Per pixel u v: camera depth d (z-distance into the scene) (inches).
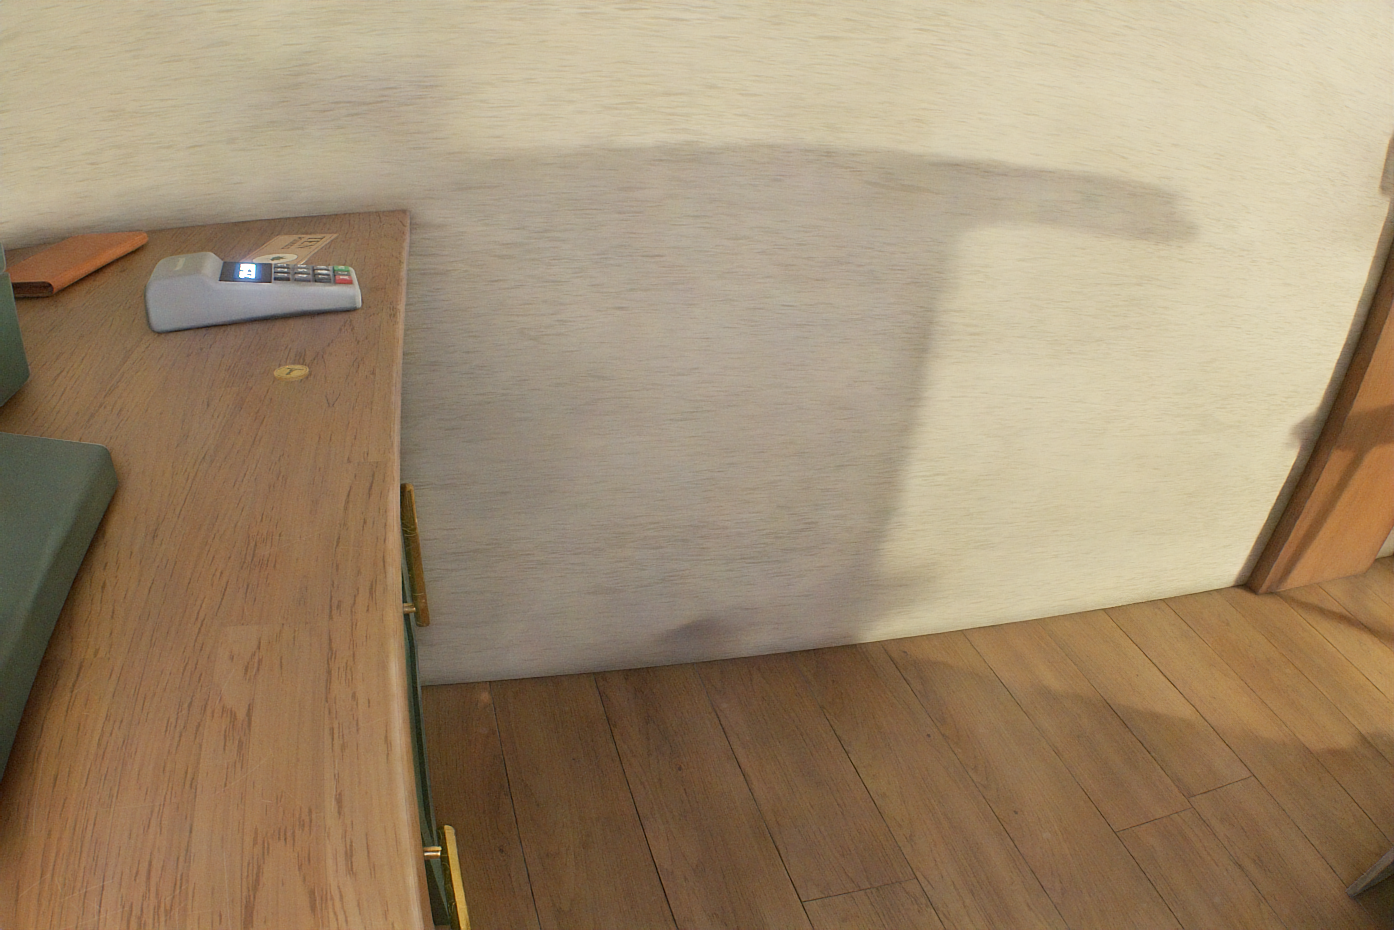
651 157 41.66
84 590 14.05
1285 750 57.09
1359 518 73.34
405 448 48.22
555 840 48.82
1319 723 59.67
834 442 54.90
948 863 48.72
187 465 18.17
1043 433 58.60
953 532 62.13
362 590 14.98
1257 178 49.76
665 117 40.52
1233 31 42.65
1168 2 40.90
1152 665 65.94
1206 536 70.56
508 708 58.18
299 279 26.38
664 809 51.63
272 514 16.78
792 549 59.40
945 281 49.75
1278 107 46.61
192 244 34.52
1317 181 50.86
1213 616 72.14
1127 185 48.24
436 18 34.82
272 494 17.42
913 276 49.10
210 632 13.56
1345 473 68.22
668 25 37.56
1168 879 47.05
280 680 12.81
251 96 34.74
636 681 61.59
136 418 19.97
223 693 12.39
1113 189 48.23
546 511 53.00
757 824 51.03
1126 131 45.93
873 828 51.10
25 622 11.77
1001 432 57.64
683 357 48.98
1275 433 65.11
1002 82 42.70
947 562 63.84
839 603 63.65
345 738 11.95
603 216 43.02
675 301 46.83
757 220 45.01
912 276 49.08
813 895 46.45
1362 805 51.50
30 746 10.70
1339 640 69.51
